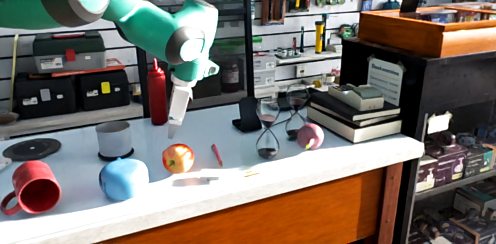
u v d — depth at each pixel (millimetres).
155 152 1194
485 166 1571
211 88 1734
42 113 2161
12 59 2248
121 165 965
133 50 2509
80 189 1004
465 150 1492
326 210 1175
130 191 933
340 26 3094
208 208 976
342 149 1206
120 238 921
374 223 1284
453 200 2055
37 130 2131
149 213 913
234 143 1249
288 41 2954
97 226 869
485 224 1773
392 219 1294
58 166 1116
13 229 856
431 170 1440
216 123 1401
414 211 1991
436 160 1435
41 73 2105
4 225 869
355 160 1140
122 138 1130
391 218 1290
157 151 1200
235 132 1328
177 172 1038
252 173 1061
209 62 1055
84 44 2129
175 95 1008
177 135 1308
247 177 1055
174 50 872
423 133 1303
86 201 954
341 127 1270
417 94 1254
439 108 1295
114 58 2422
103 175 936
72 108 2214
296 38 2974
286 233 1136
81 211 916
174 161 1041
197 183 1028
